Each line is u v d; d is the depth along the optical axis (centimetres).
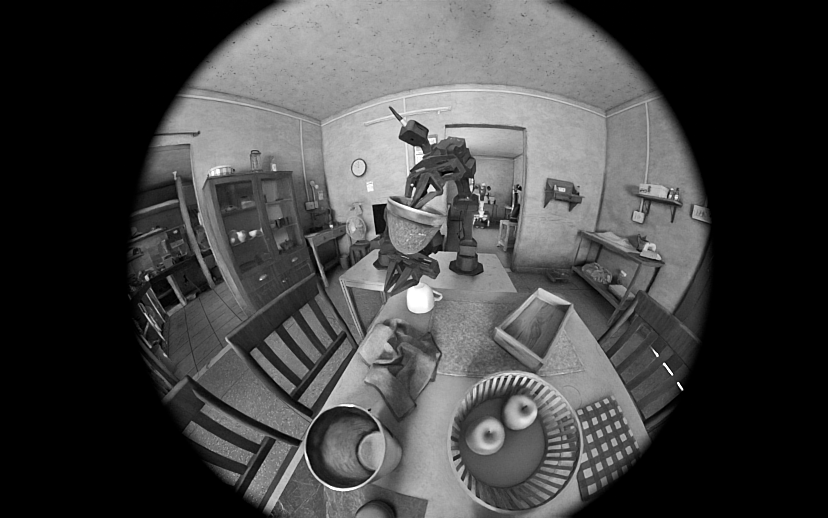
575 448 7.3
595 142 103.1
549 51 42.5
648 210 61.3
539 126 123.6
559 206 158.6
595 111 82.5
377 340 37.6
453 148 26.6
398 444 13.8
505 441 15.0
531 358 26.1
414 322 46.3
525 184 161.5
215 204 59.1
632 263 88.0
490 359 31.9
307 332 45.5
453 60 84.7
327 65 71.6
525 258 201.7
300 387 35.9
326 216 213.2
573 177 136.3
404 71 102.3
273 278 121.7
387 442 9.4
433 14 34.6
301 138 151.5
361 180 208.3
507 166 477.0
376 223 208.5
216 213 61.3
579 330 32.8
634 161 64.3
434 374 30.0
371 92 134.2
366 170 200.2
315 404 40.0
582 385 19.0
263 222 106.7
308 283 47.9
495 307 48.9
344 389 26.2
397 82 120.9
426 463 13.8
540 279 188.9
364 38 52.1
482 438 13.9
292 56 45.4
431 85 129.6
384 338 39.2
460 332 41.0
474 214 550.1
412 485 10.4
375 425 15.7
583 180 132.4
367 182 207.9
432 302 50.5
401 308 52.5
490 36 48.2
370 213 228.3
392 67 94.2
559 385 21.4
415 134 23.1
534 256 196.7
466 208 56.3
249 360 23.6
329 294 183.6
